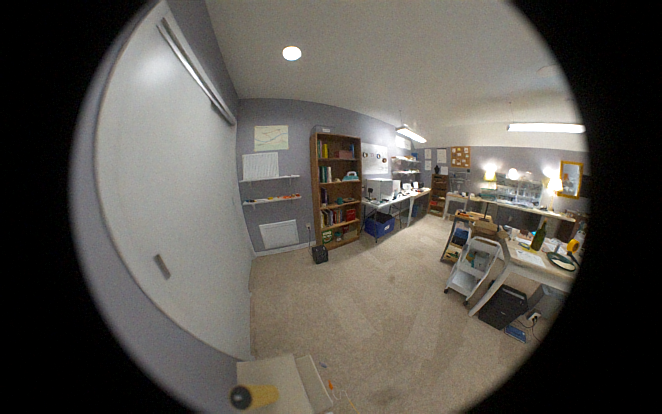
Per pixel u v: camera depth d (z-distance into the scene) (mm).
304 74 923
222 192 913
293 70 835
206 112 487
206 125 526
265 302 777
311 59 712
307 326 594
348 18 295
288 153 1549
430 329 348
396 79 906
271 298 842
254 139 1306
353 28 376
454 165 2046
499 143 857
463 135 1562
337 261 1502
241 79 751
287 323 599
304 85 1127
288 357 196
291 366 153
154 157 152
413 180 3233
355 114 1939
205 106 454
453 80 567
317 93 1337
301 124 1558
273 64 691
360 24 334
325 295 949
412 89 1008
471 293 363
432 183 2589
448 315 377
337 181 1719
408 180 3061
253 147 1320
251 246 1395
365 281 1100
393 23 268
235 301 511
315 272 1297
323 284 1103
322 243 1662
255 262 1357
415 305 634
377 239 1960
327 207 1631
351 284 1082
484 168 1317
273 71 788
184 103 254
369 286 1018
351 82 1092
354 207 2043
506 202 782
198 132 448
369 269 1285
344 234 1864
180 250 246
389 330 481
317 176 1486
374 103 1569
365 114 2032
